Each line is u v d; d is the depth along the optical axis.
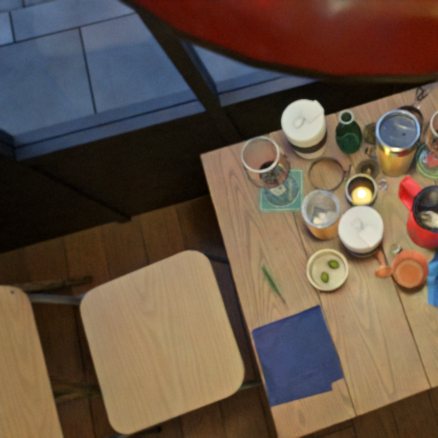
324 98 1.432
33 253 1.782
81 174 1.422
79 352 1.707
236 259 1.039
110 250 1.791
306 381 0.984
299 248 1.047
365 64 0.173
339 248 1.049
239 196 1.070
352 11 0.159
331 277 1.027
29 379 1.060
